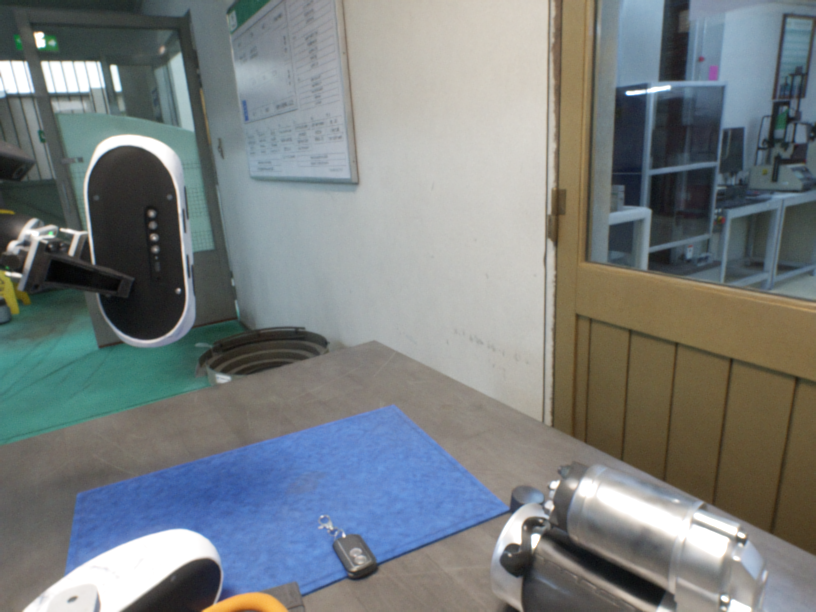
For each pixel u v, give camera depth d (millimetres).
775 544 555
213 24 2997
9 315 4446
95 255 487
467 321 1462
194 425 898
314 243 2345
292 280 2722
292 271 2692
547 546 459
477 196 1315
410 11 1394
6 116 9538
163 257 503
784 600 490
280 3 2053
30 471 796
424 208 1531
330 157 1950
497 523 616
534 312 1225
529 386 1294
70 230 560
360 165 1816
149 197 492
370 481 704
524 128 1134
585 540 406
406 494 673
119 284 490
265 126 2506
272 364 2315
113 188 483
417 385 985
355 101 1753
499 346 1363
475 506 641
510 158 1189
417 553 579
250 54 2478
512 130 1166
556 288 1161
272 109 2376
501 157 1213
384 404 922
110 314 501
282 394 990
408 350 1794
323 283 2351
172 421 917
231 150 3223
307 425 870
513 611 500
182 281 511
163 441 853
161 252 505
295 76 2074
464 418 855
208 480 733
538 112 1092
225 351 2285
